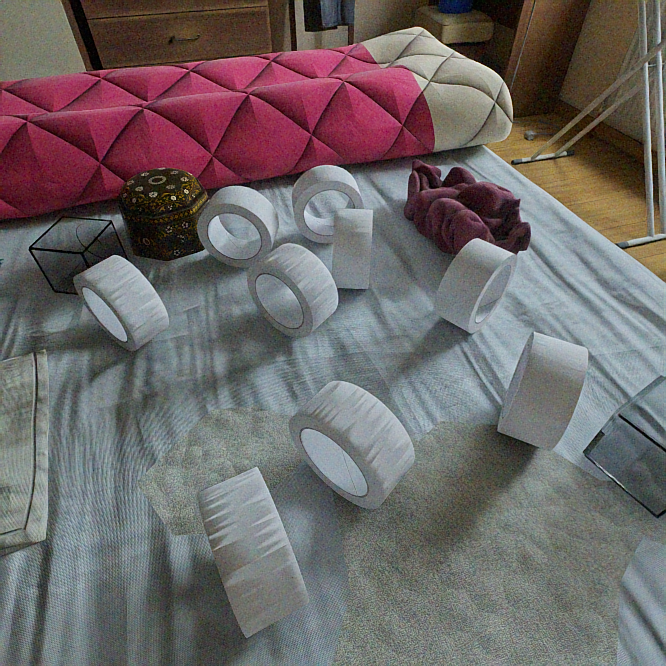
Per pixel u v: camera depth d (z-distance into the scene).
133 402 0.501
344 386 0.387
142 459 0.452
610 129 2.247
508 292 0.625
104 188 0.745
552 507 0.414
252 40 2.356
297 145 0.810
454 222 0.615
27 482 0.432
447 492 0.425
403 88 0.853
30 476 0.436
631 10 2.028
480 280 0.498
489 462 0.446
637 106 2.001
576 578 0.373
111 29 2.151
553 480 0.433
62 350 0.556
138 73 0.955
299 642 0.344
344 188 0.644
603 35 2.186
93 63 2.317
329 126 0.821
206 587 0.371
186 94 0.935
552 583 0.370
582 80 2.357
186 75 0.959
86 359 0.545
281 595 0.298
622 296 0.612
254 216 0.600
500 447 0.458
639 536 0.397
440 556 0.385
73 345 0.561
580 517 0.408
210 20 2.242
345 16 2.477
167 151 0.767
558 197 1.914
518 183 0.827
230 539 0.296
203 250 0.699
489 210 0.673
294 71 1.001
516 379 0.485
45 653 0.341
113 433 0.473
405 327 0.579
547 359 0.402
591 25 2.237
